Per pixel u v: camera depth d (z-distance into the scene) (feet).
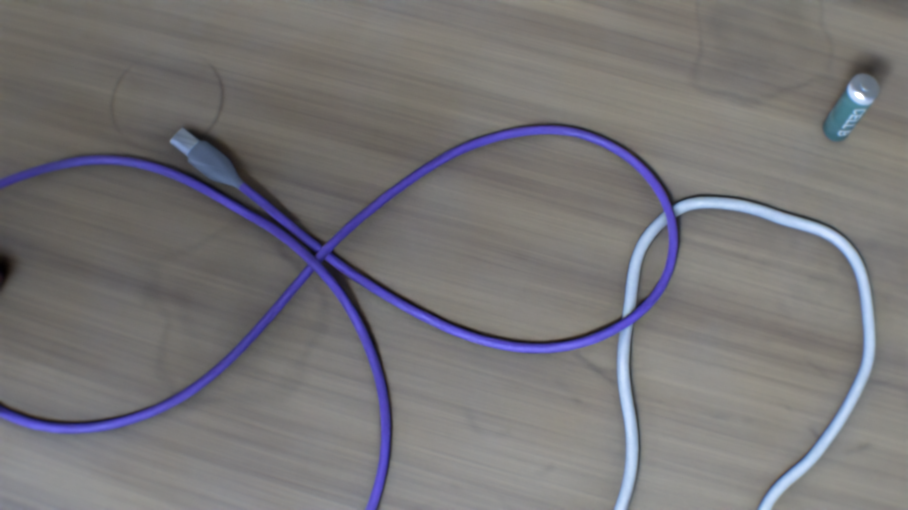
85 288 1.747
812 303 1.755
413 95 1.865
